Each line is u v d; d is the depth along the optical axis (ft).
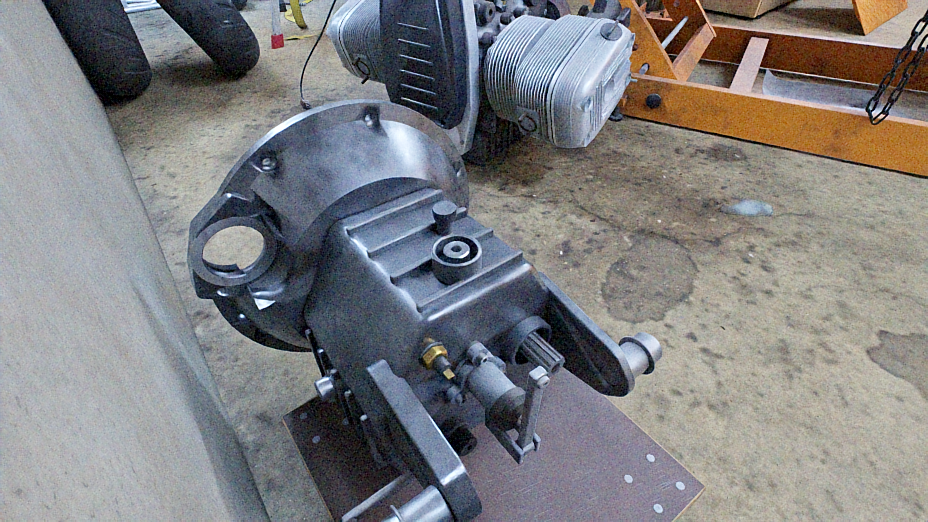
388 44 3.132
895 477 1.808
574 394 1.809
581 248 2.863
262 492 1.811
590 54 2.695
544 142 3.886
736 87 3.882
